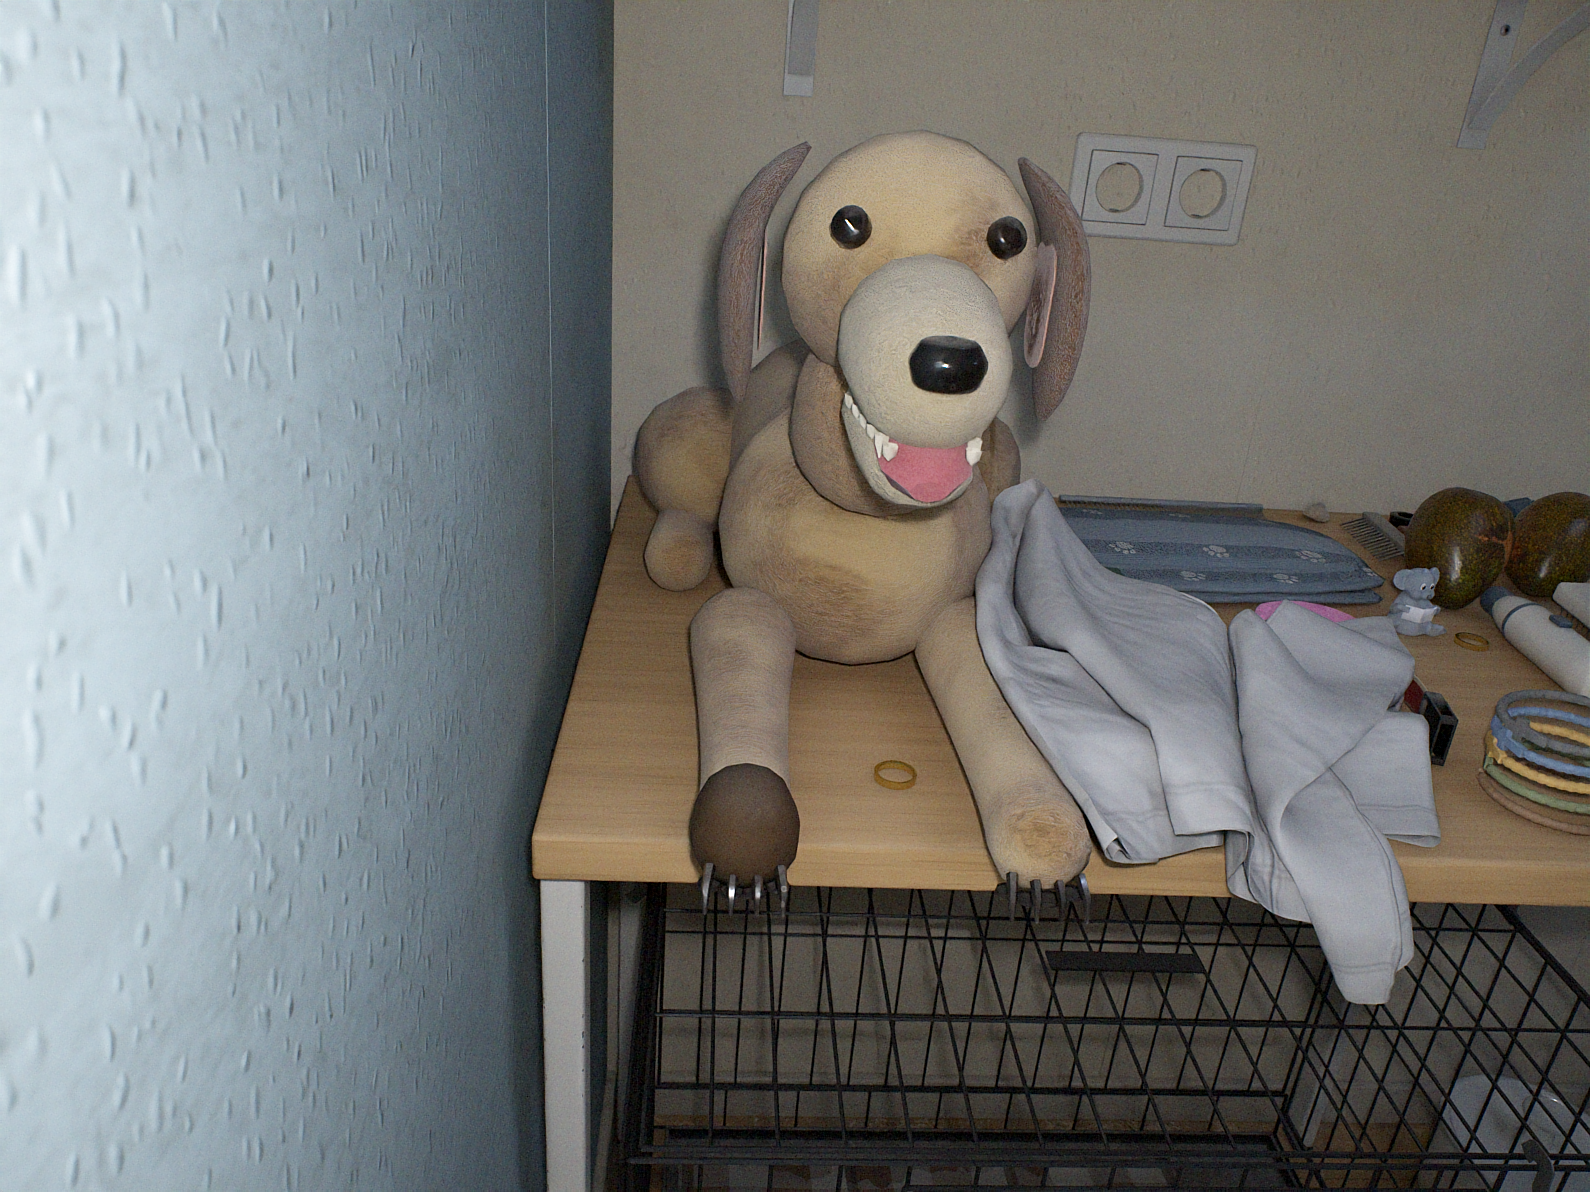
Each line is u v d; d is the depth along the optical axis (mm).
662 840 549
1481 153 969
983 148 948
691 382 1015
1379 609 875
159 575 198
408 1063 390
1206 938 1302
